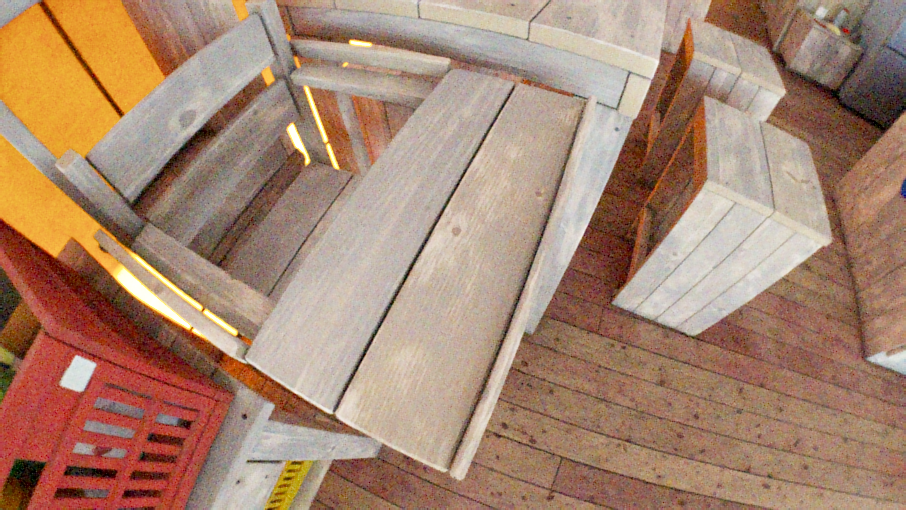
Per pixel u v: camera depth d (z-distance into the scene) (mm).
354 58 498
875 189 1259
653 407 1134
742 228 769
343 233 322
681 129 1342
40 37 385
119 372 232
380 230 323
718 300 1025
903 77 1661
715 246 863
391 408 242
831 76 2198
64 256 521
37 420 158
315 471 868
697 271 975
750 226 750
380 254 310
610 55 400
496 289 289
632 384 1186
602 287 1396
